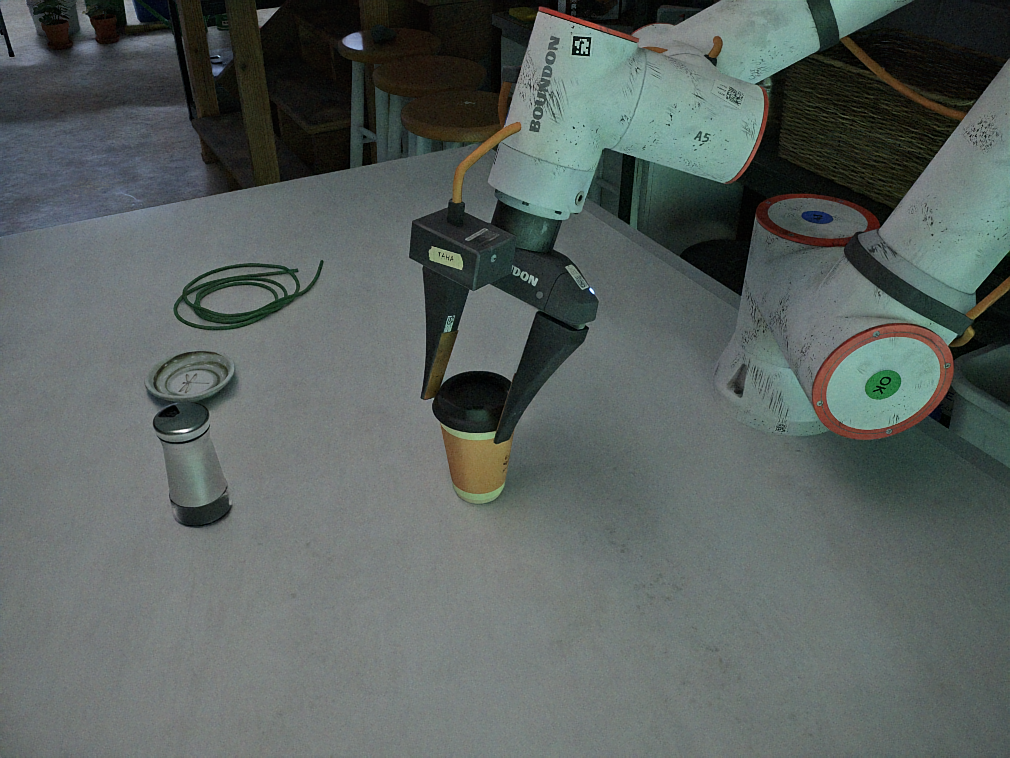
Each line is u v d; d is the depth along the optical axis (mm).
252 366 1055
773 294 855
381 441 940
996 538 825
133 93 4844
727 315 1151
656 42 776
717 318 1145
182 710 676
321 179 1515
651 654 719
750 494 874
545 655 718
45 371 1046
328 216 1395
